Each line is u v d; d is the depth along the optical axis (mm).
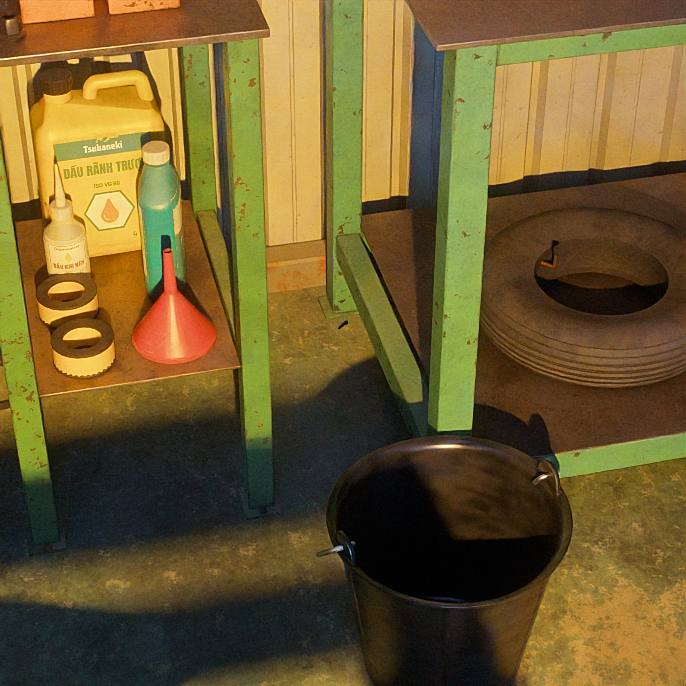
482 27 1783
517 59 1830
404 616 1934
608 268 2545
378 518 2133
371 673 2109
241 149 2002
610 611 2228
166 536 2345
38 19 1898
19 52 1841
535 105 2817
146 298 2350
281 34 2594
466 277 1999
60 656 2163
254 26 1893
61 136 2290
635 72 2803
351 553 1926
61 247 2304
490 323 2385
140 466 2465
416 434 2295
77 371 2195
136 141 2325
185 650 2172
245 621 2213
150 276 2318
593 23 1791
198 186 2516
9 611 2227
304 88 2665
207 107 2435
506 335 2359
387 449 2105
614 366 2298
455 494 2153
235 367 2223
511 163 2858
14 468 2461
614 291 2536
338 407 2578
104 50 1854
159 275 2313
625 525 2364
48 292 2306
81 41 1863
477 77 1826
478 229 1958
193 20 1906
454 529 2181
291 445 2504
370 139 2757
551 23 1791
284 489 2425
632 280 2535
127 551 2320
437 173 2833
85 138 2301
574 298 2521
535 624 2209
